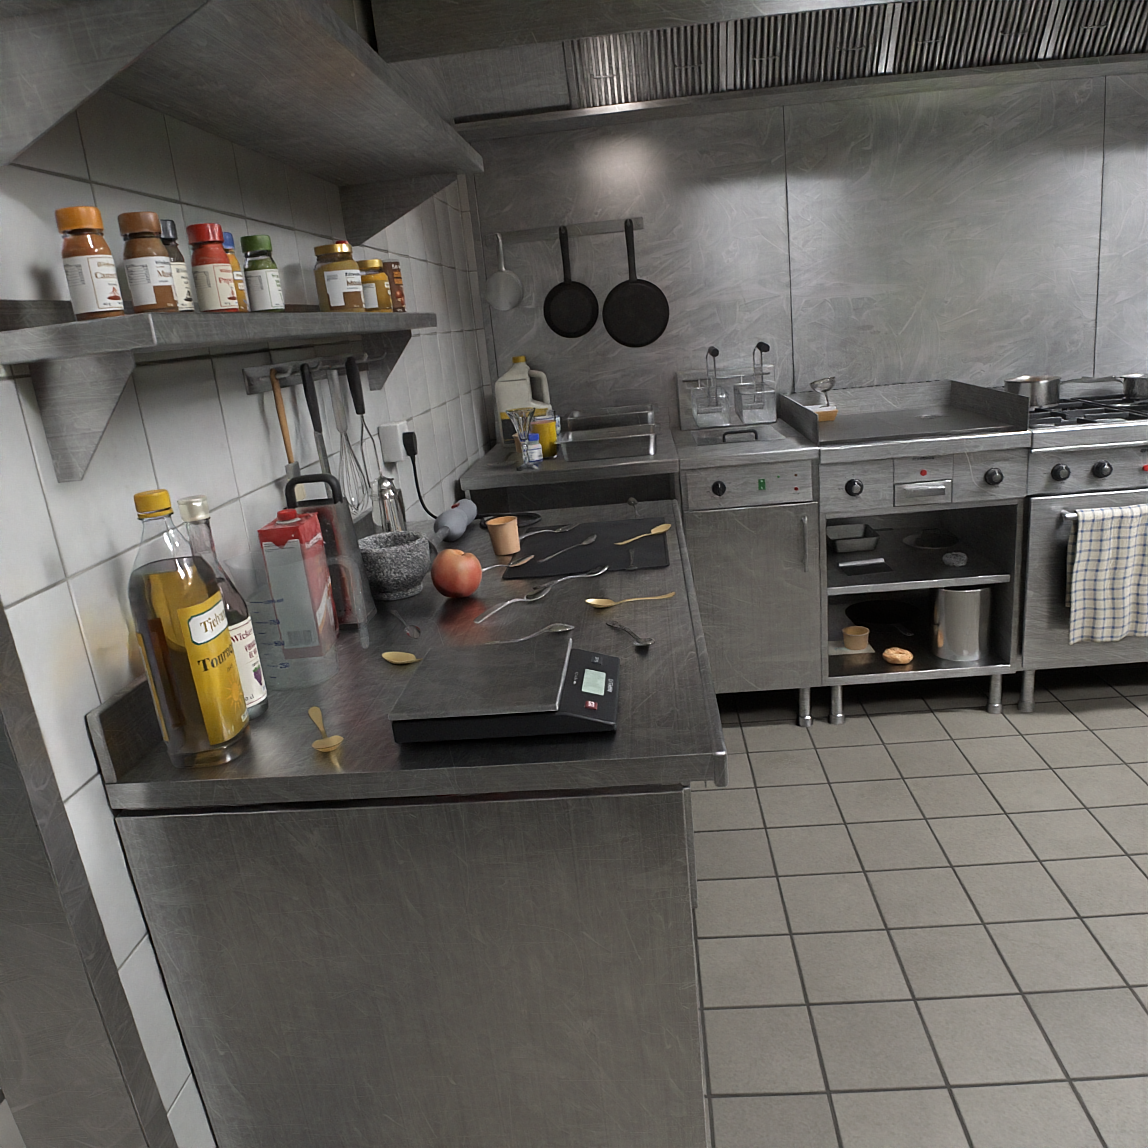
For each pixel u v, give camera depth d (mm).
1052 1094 1415
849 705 2888
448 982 940
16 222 824
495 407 3240
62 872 821
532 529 1819
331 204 1725
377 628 1302
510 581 1473
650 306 3063
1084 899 1864
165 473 1064
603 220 3025
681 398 3045
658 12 1955
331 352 1672
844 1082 1490
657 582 1385
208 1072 1004
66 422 845
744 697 3029
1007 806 2235
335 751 920
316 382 1584
